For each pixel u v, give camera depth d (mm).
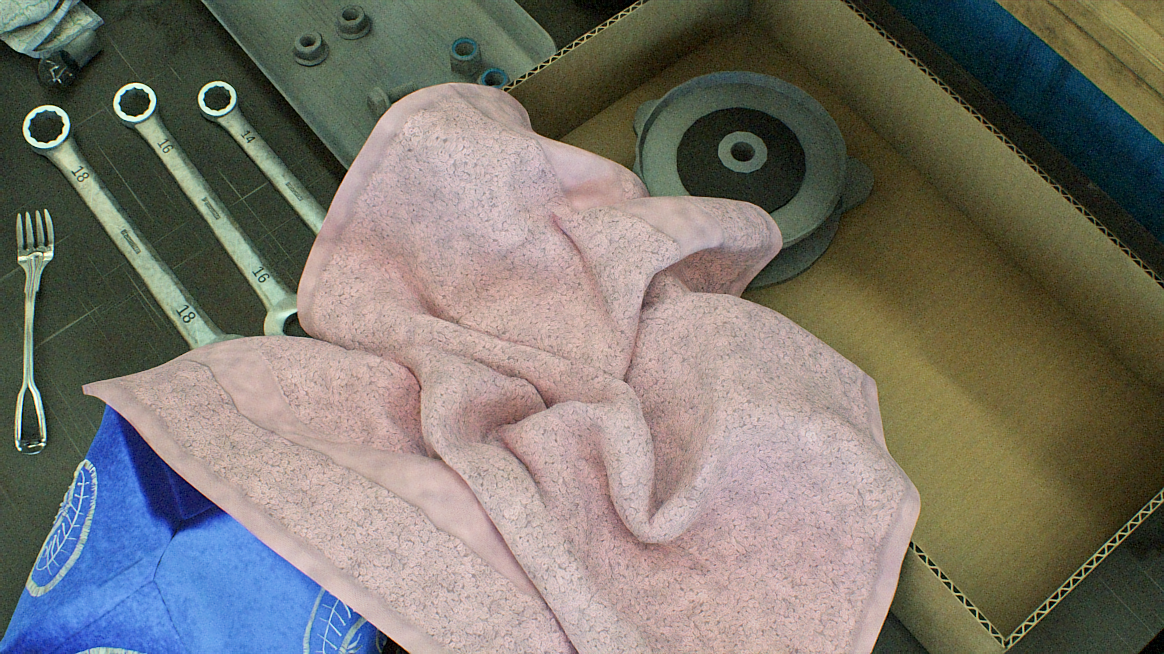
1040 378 686
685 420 604
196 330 700
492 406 610
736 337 597
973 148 691
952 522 651
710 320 602
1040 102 727
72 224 740
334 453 585
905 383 686
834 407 606
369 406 627
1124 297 657
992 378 687
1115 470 662
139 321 711
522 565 552
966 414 678
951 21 749
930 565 569
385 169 636
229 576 552
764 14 780
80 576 555
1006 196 691
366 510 564
